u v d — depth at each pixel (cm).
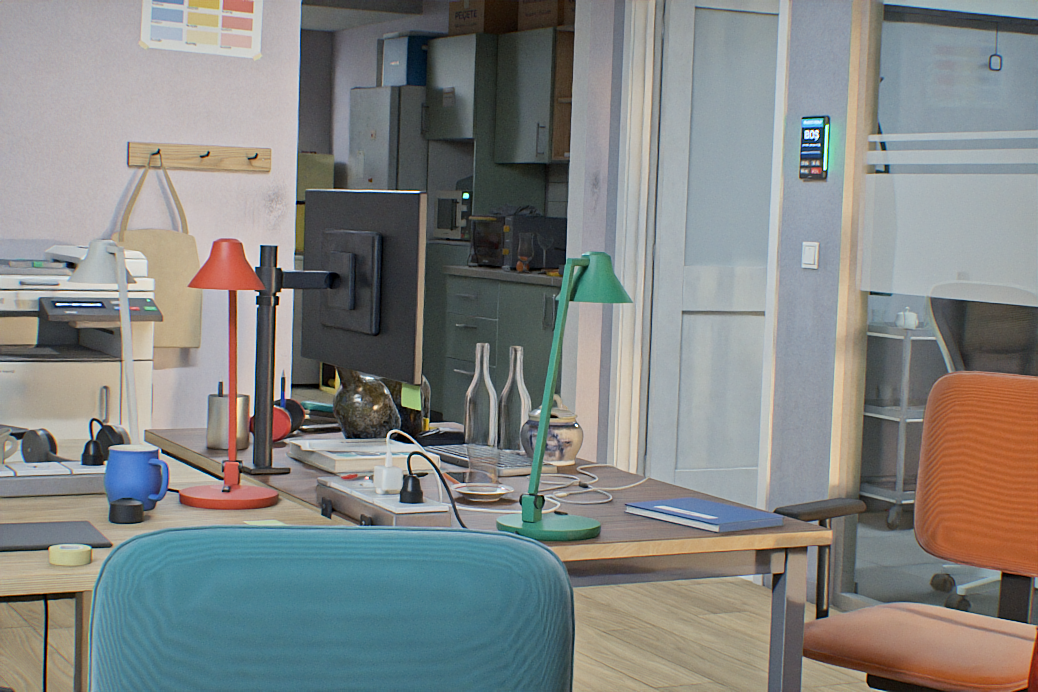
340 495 289.7
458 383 954.7
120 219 628.9
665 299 704.7
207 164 639.1
